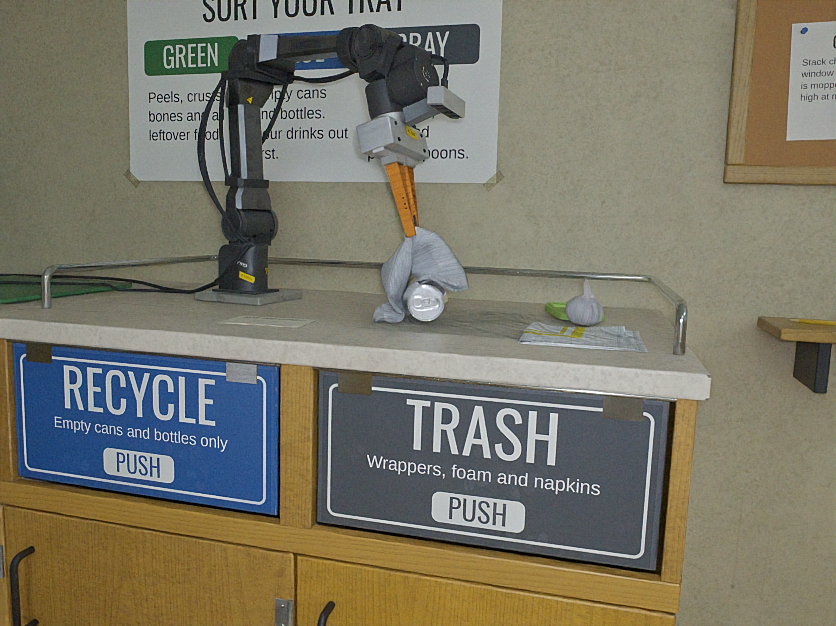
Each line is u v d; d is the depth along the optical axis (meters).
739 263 1.265
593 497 0.783
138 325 0.923
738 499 1.312
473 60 1.343
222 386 0.890
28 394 0.971
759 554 1.314
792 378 1.264
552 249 1.348
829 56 1.178
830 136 1.191
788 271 1.245
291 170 1.465
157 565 0.944
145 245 1.580
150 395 0.919
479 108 1.351
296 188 1.469
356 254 1.452
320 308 1.167
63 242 1.636
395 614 0.860
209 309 1.109
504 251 1.372
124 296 1.250
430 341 0.871
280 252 1.496
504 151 1.350
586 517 0.788
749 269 1.262
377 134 0.966
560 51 1.302
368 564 0.862
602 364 0.757
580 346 0.856
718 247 1.271
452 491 0.826
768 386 1.276
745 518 1.313
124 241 1.593
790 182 1.208
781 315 1.257
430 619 0.848
